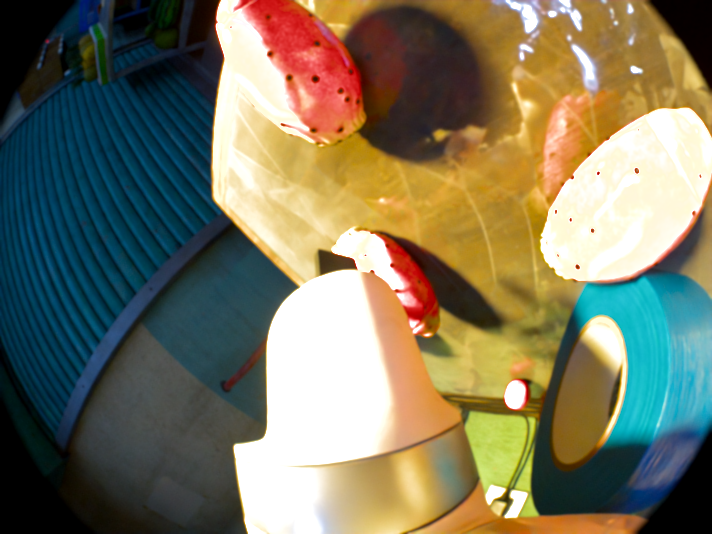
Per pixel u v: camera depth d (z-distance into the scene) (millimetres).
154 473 339
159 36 431
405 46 67
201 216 822
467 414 409
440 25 53
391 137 107
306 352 55
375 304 62
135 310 543
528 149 73
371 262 133
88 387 287
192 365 673
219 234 857
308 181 162
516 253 113
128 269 570
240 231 960
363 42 72
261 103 70
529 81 52
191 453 507
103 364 380
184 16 412
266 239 277
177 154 788
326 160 139
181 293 734
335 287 66
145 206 660
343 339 53
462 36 52
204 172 865
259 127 144
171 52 586
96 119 443
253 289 926
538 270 111
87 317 391
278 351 63
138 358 534
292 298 73
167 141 759
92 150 457
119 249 556
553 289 111
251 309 896
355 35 70
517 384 187
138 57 582
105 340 419
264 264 988
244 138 160
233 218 293
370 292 65
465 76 66
